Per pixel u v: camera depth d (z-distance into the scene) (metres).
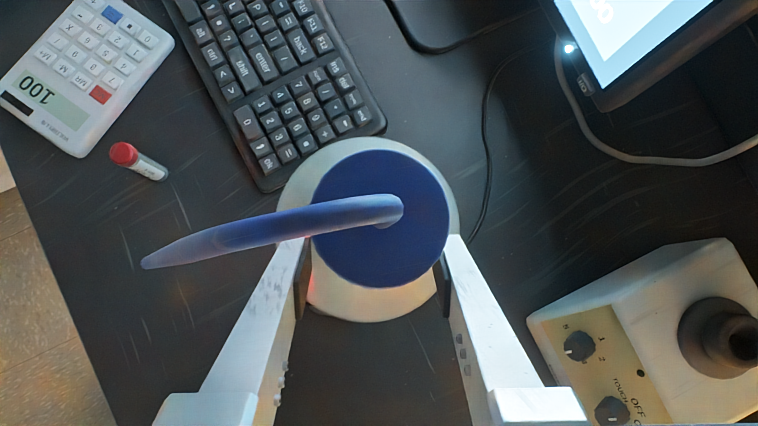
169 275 0.505
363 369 0.500
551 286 0.515
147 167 0.472
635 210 0.526
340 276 0.160
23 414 1.337
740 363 0.375
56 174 0.514
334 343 0.502
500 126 0.533
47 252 0.505
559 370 0.473
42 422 1.336
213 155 0.521
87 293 0.501
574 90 0.540
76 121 0.502
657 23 0.316
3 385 1.344
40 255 1.387
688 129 0.538
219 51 0.513
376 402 0.496
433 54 0.540
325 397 0.496
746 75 0.480
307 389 0.496
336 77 0.514
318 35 0.519
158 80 0.528
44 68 0.509
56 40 0.511
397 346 0.503
